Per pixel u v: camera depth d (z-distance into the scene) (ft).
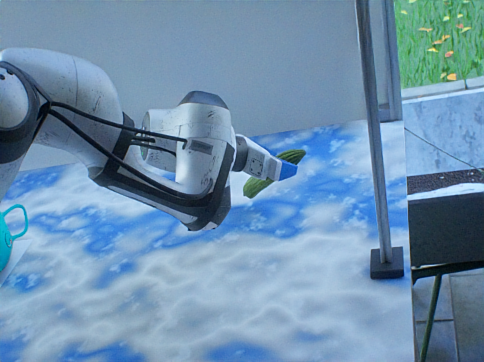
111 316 4.015
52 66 2.951
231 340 3.575
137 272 4.324
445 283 8.349
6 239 4.669
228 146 3.550
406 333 3.294
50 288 4.432
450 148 7.634
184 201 3.400
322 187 4.589
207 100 3.519
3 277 4.697
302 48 5.125
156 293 4.088
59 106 2.869
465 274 8.394
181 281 4.122
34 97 2.686
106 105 3.093
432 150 7.691
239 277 4.006
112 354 3.730
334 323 3.480
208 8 5.159
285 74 5.236
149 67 5.460
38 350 3.928
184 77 5.429
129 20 5.337
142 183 3.255
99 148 2.879
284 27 5.090
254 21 5.122
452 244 6.459
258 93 5.347
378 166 3.501
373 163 3.484
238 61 5.276
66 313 4.157
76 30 5.470
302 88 5.251
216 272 4.105
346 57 5.079
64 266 4.611
